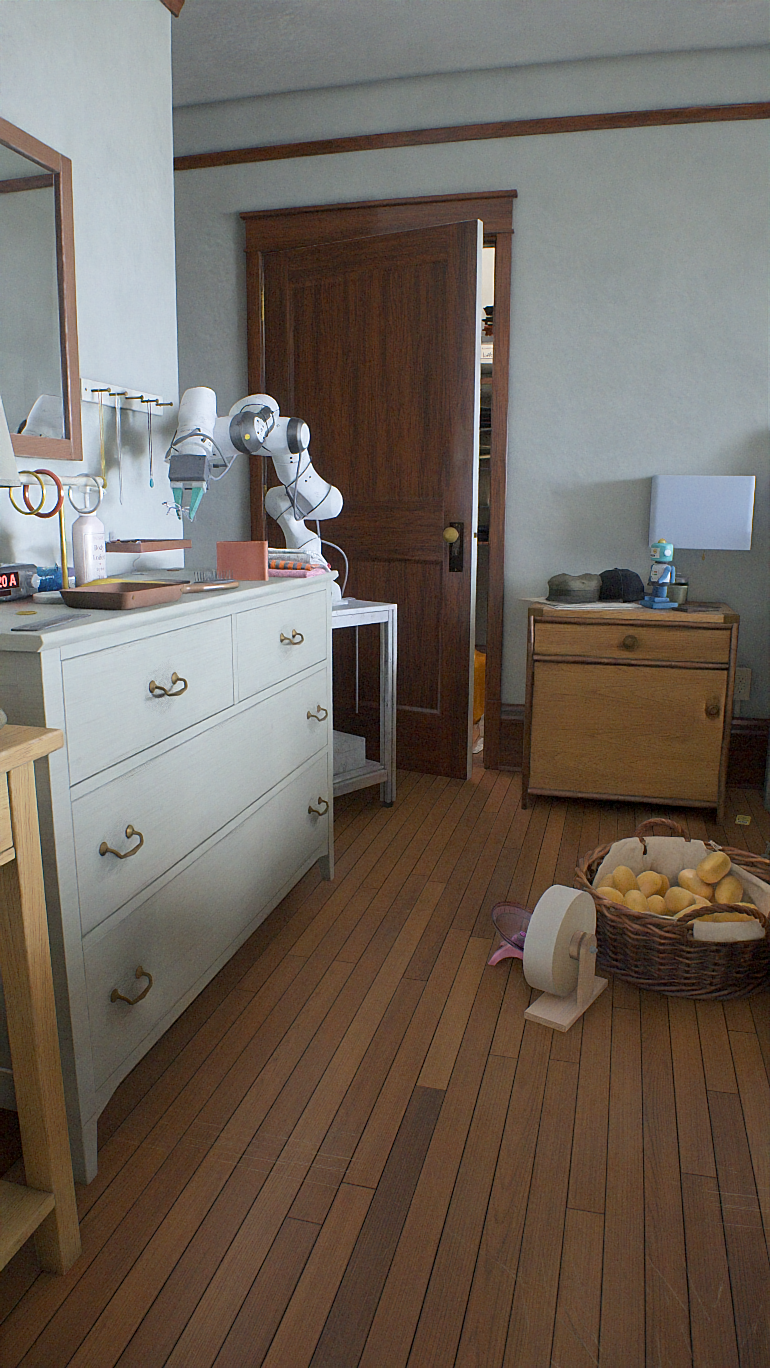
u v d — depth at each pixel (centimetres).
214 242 341.8
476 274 298.2
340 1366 102.6
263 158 329.8
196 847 163.7
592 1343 105.6
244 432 210.0
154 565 238.7
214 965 173.8
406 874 249.8
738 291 298.7
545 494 328.2
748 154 289.6
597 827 287.2
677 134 293.9
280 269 335.4
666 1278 115.1
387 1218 126.2
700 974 183.0
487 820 293.6
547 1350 104.7
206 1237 122.2
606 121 297.3
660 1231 123.3
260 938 211.6
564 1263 118.0
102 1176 133.4
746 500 296.2
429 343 312.3
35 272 180.4
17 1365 101.3
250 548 197.4
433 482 320.7
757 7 259.4
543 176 307.4
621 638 286.4
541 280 314.3
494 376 323.0
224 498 360.7
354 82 316.1
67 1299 111.1
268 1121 147.0
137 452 226.8
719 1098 152.6
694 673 282.6
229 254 341.2
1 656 117.4
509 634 341.5
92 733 128.2
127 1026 141.6
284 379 342.8
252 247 336.3
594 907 188.1
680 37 279.5
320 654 226.4
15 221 173.0
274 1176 134.4
